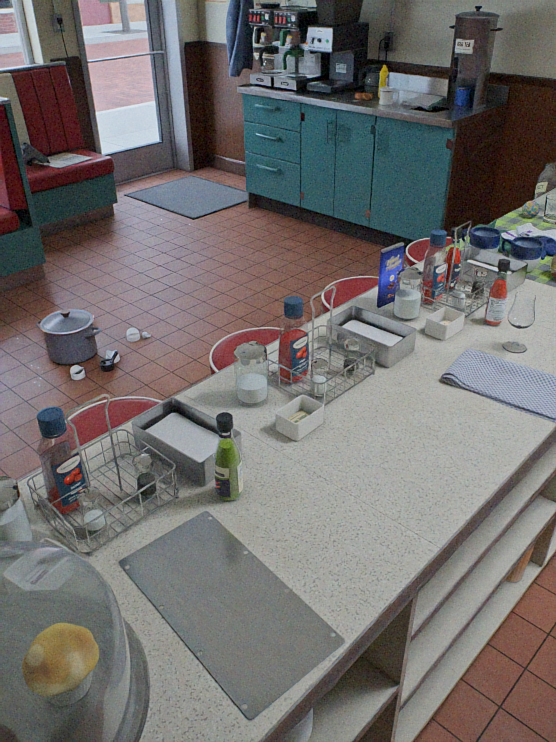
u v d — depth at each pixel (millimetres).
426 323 1622
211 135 6005
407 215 4142
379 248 4456
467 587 1606
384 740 1423
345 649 903
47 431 1036
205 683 864
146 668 776
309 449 1266
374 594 980
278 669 878
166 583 999
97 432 1721
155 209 5183
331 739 1203
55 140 4821
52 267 4253
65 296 3892
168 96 5806
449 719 1734
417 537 1074
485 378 1457
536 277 1906
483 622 1823
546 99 3872
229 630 929
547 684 1813
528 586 1931
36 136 4710
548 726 1715
